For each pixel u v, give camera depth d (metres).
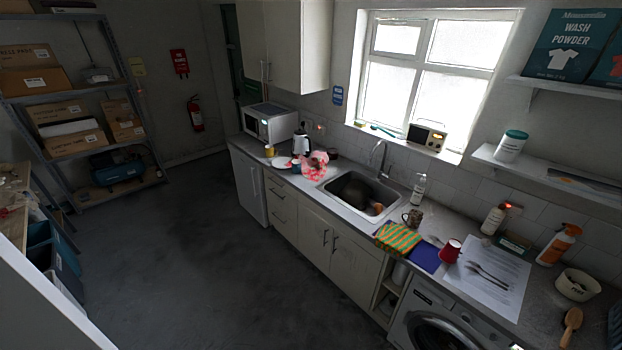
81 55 2.580
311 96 2.205
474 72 1.354
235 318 1.880
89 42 2.579
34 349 0.427
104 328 1.810
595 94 0.830
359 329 1.824
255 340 1.754
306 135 2.067
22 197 1.705
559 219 1.210
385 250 1.308
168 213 2.857
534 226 1.300
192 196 3.128
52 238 1.897
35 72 2.160
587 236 1.156
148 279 2.146
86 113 2.714
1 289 0.357
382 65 1.764
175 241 2.507
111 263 2.279
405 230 1.386
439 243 1.355
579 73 0.899
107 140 2.801
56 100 2.596
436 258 1.265
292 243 2.481
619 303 1.004
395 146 1.745
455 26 1.363
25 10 1.978
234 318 1.880
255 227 2.685
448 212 1.571
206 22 3.131
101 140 2.681
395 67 1.700
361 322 1.865
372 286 1.625
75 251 2.331
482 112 1.288
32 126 2.558
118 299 1.994
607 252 1.125
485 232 1.412
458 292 1.115
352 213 1.552
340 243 1.716
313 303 1.984
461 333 1.196
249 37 2.050
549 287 1.141
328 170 1.980
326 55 1.840
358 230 1.451
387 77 1.770
